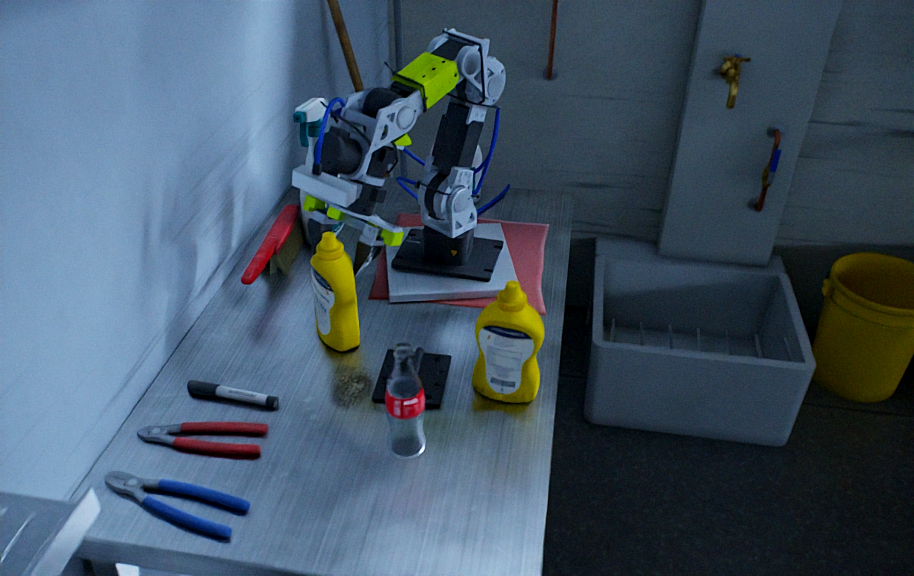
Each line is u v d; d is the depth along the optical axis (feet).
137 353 3.788
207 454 3.552
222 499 3.296
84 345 3.350
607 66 7.815
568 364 8.610
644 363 7.317
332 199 3.598
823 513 6.977
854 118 7.674
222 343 4.194
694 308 8.658
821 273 8.665
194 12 3.993
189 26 3.958
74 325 3.265
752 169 7.802
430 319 4.366
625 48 7.687
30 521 2.602
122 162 3.490
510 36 7.819
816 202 8.220
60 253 3.124
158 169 3.803
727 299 8.523
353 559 3.103
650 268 8.481
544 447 3.589
